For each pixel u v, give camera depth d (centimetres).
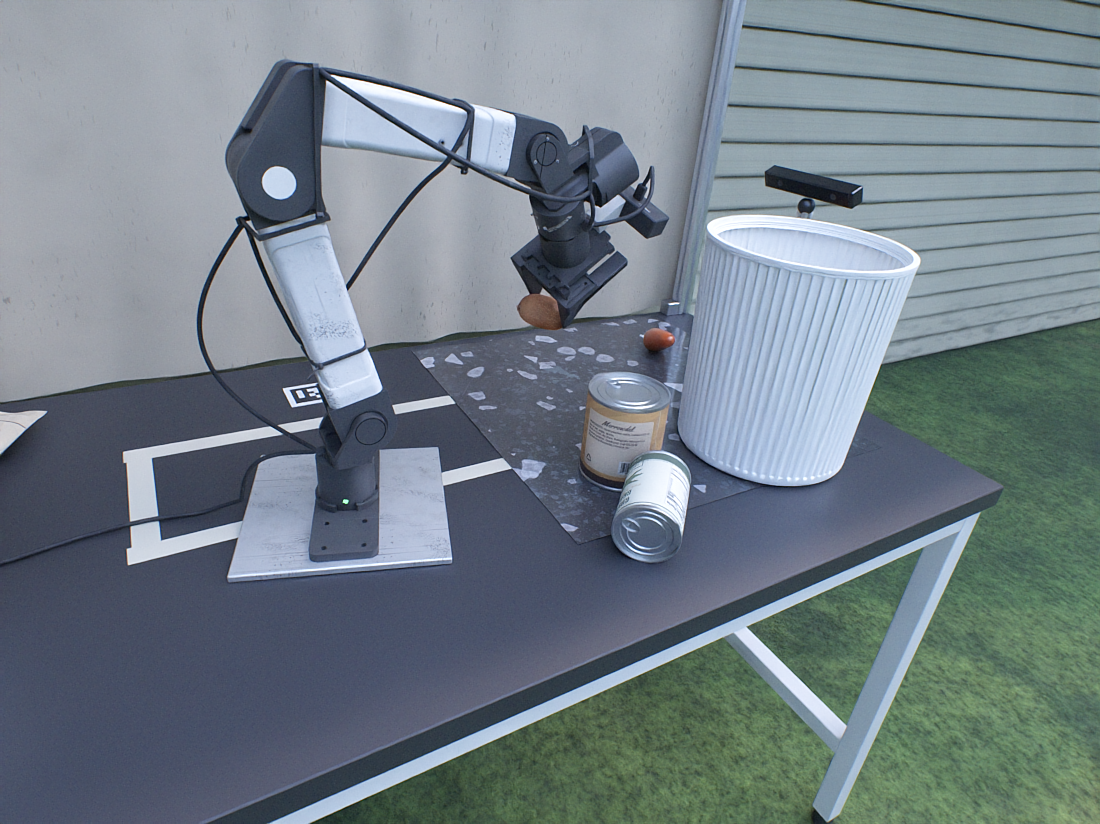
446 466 88.8
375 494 77.9
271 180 56.0
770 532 82.3
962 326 360.0
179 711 55.2
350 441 71.1
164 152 90.6
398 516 77.7
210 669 58.9
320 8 92.0
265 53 92.1
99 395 97.2
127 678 57.5
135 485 80.1
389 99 59.6
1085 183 355.5
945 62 266.1
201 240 97.7
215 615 64.2
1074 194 356.5
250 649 61.1
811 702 131.4
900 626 109.2
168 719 54.5
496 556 74.5
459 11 102.1
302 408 98.7
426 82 103.5
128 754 51.8
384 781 57.6
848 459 98.8
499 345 123.8
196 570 69.0
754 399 85.8
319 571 69.5
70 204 88.6
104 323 96.9
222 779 50.7
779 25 220.9
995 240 338.2
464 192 115.8
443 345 122.1
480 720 58.8
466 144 64.5
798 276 77.0
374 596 67.9
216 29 87.9
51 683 56.5
